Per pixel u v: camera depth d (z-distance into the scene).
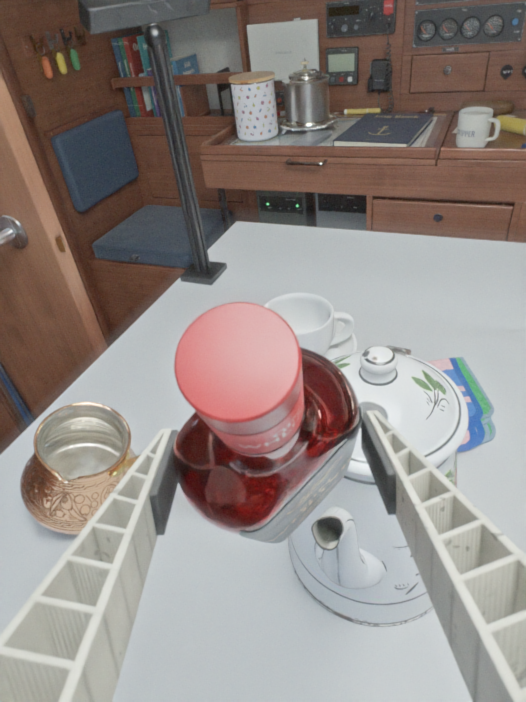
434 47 1.514
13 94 1.513
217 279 0.815
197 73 1.928
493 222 1.303
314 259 0.836
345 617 0.375
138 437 0.550
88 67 1.786
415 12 1.476
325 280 0.778
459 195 1.293
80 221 1.866
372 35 1.555
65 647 0.085
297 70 1.494
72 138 1.708
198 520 0.459
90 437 0.512
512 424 0.511
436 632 0.364
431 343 0.629
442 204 1.324
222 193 1.584
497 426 0.511
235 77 1.471
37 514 0.430
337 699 0.337
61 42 1.645
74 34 1.690
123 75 1.893
